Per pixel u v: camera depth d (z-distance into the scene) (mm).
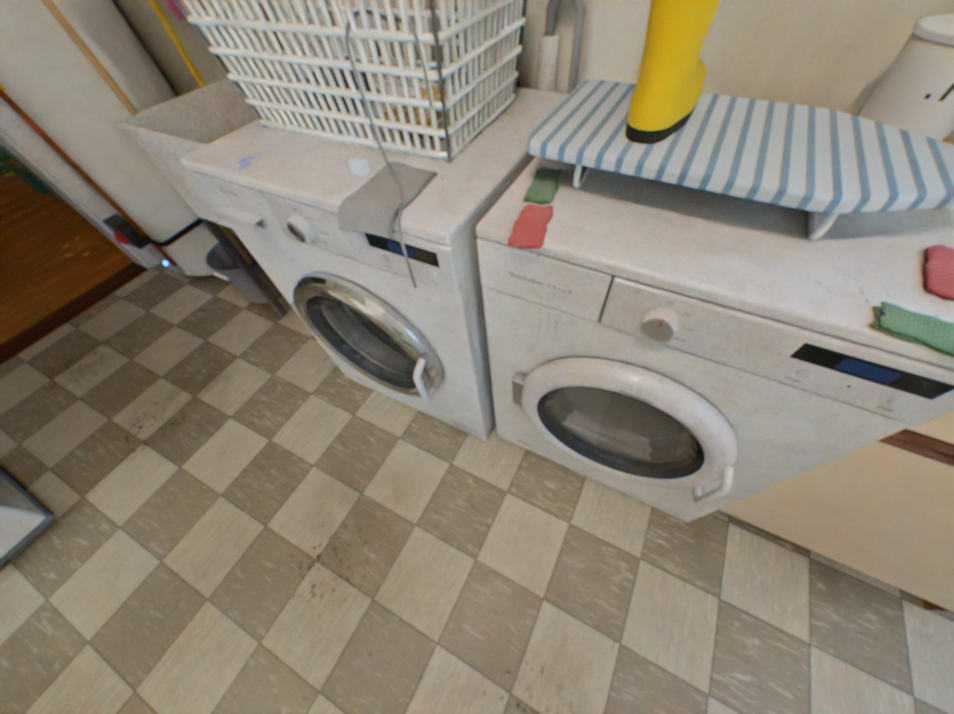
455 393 1056
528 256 561
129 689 945
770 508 902
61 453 1353
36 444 1379
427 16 799
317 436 1352
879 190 433
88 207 1690
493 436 1323
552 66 857
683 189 600
